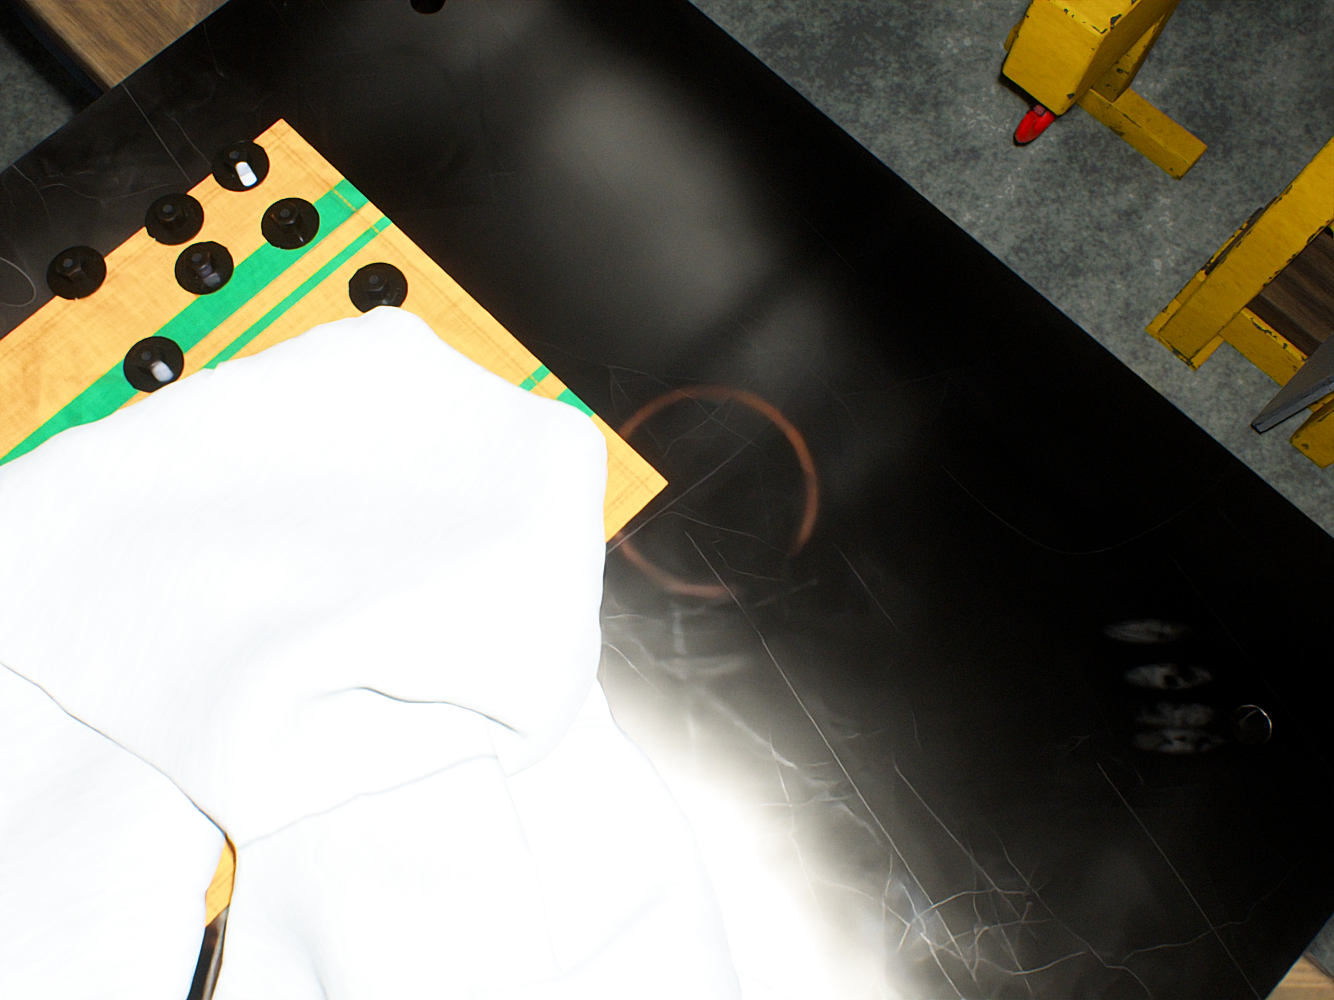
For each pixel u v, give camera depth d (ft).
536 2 1.877
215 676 1.422
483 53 1.849
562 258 1.752
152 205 1.755
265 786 1.399
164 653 1.479
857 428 1.684
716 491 1.655
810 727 1.565
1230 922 1.505
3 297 1.720
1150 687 1.587
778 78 1.844
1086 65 3.134
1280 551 1.643
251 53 1.842
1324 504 3.895
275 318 1.713
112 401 1.673
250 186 1.767
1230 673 1.594
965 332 1.728
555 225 1.767
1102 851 1.527
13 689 1.507
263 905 1.368
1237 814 1.542
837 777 1.548
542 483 1.572
